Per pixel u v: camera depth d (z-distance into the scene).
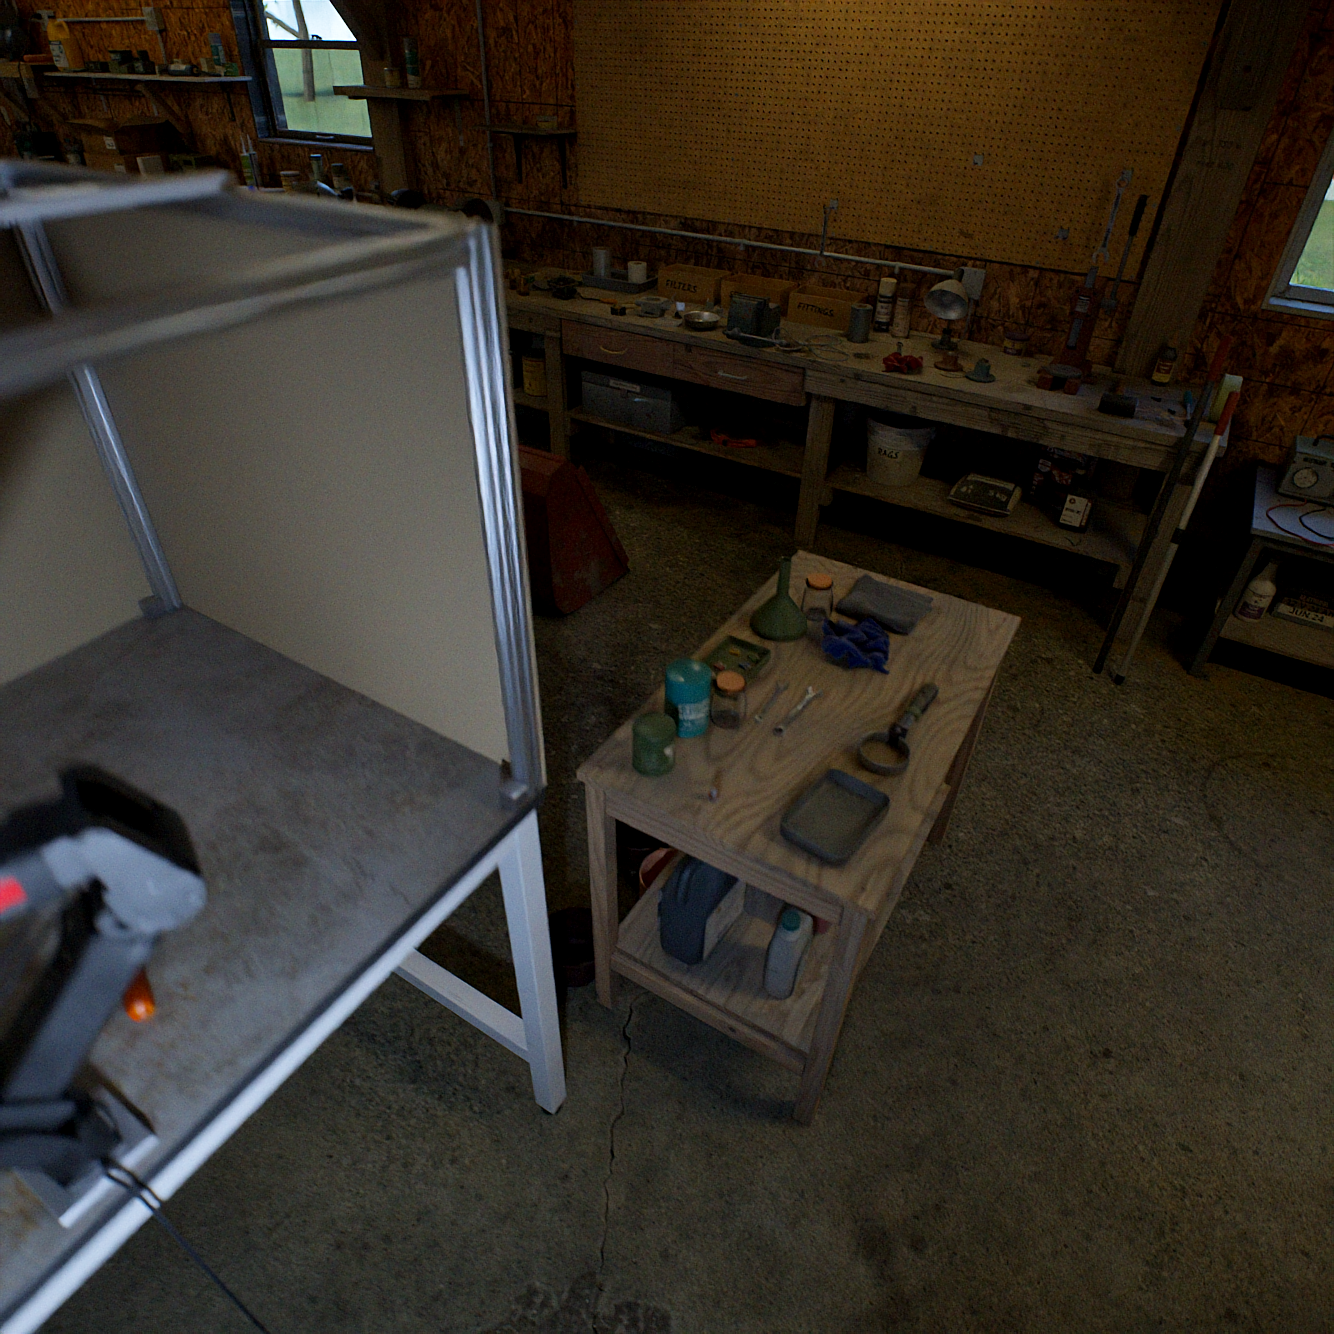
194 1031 0.858
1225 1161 1.620
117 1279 1.417
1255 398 2.947
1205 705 2.768
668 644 2.967
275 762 1.176
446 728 1.215
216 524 1.273
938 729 1.545
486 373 0.790
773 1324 1.399
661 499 3.878
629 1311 1.409
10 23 5.151
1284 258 2.703
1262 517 2.604
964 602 1.896
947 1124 1.672
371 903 0.992
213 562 1.342
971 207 3.096
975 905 2.104
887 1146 1.636
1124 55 2.640
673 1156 1.613
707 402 4.047
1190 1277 1.461
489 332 0.785
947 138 3.018
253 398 1.057
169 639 1.402
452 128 4.101
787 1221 1.526
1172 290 2.866
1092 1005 1.888
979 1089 1.730
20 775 1.141
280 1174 1.564
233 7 4.429
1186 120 2.660
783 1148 1.629
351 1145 1.611
